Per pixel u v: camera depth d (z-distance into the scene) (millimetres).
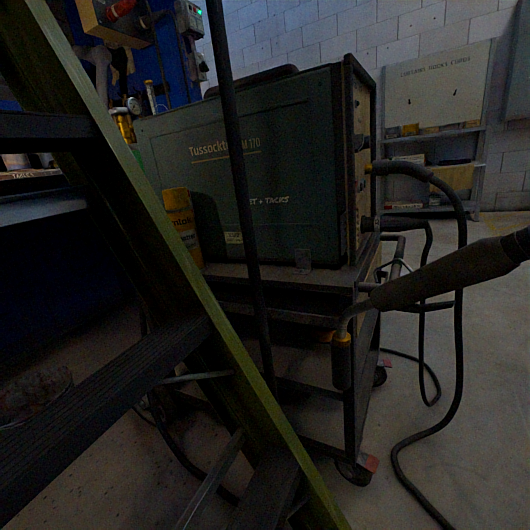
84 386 317
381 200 3461
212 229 713
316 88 486
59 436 250
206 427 977
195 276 421
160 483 817
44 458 237
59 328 1710
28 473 227
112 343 1566
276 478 472
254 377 457
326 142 512
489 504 671
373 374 894
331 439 718
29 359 1522
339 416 778
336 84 472
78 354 1506
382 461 795
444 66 2741
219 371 465
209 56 3807
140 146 719
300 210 586
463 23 2604
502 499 677
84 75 366
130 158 387
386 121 3133
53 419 274
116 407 294
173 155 681
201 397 909
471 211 3079
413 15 2736
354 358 559
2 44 404
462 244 616
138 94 1280
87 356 1477
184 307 479
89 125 360
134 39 1118
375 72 3044
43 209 393
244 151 592
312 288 535
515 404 904
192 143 644
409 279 353
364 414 762
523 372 1016
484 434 828
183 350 378
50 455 241
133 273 480
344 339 484
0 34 375
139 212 431
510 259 267
